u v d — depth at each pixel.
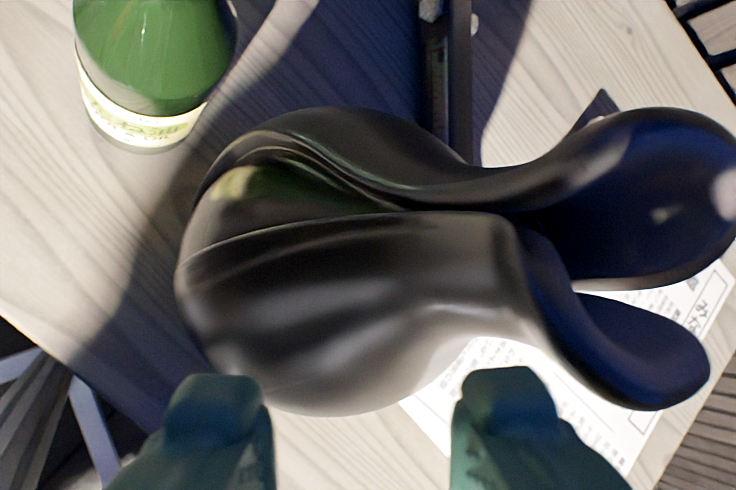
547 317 0.115
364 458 0.412
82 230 0.348
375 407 0.267
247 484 0.101
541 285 0.117
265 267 0.219
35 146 0.340
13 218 0.335
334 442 0.404
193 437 0.101
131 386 0.356
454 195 0.164
